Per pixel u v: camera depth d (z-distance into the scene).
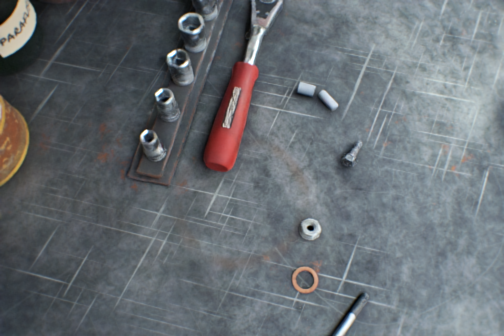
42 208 0.375
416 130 0.396
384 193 0.374
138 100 0.414
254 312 0.339
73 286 0.349
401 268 0.350
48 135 0.401
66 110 0.411
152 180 0.378
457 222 0.363
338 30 0.441
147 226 0.367
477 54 0.427
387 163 0.385
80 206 0.375
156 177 0.376
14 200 0.378
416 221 0.364
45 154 0.394
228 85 0.399
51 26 0.449
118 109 0.410
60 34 0.445
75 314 0.341
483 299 0.340
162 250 0.359
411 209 0.368
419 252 0.354
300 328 0.334
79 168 0.388
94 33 0.445
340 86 0.416
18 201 0.377
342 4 0.453
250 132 0.399
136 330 0.336
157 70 0.426
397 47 0.431
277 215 0.368
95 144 0.397
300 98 0.411
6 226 0.369
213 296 0.344
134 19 0.451
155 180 0.378
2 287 0.350
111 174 0.385
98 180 0.383
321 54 0.430
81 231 0.366
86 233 0.366
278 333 0.333
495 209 0.367
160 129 0.393
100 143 0.397
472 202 0.370
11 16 0.379
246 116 0.391
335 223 0.365
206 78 0.422
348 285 0.346
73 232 0.366
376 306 0.339
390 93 0.412
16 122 0.381
